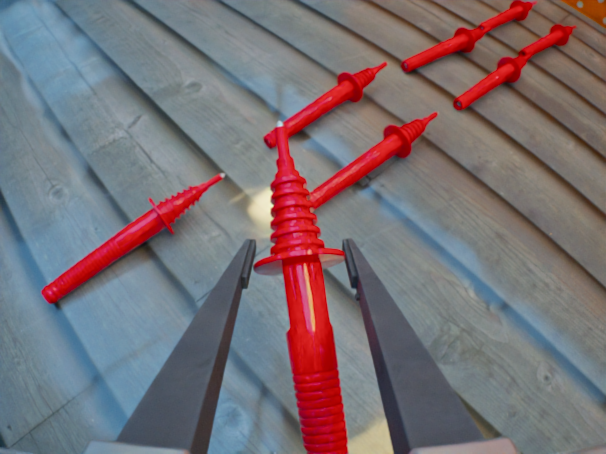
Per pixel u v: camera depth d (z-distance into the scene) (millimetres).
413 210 352
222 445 242
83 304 285
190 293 297
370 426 255
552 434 253
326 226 337
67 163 354
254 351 278
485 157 394
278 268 147
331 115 408
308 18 507
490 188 373
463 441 65
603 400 266
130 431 67
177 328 282
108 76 424
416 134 373
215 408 87
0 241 305
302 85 431
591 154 415
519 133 419
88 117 388
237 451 241
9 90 408
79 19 490
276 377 269
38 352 261
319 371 131
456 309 304
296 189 152
